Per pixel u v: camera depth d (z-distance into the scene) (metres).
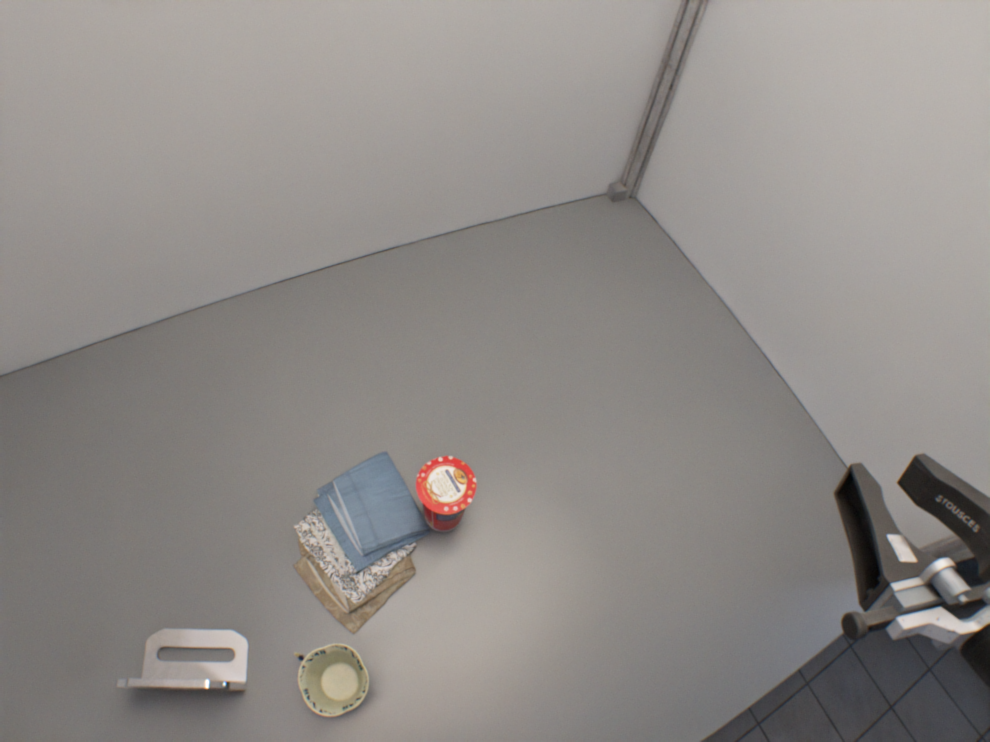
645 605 0.705
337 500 0.719
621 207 1.110
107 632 0.612
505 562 0.720
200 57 0.571
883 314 0.705
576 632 0.680
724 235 0.944
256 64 0.610
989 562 0.261
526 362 0.887
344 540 0.690
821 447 0.860
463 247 1.004
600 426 0.840
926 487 0.299
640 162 1.044
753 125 0.799
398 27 0.654
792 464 0.838
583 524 0.757
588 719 0.625
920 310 0.651
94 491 0.702
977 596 0.236
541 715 0.624
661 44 0.854
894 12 0.555
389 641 0.653
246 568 0.678
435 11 0.656
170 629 0.618
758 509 0.792
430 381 0.851
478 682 0.638
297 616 0.655
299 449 0.772
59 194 0.611
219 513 0.711
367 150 0.792
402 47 0.680
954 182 0.562
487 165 0.925
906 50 0.558
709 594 0.719
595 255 1.028
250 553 0.689
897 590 0.232
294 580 0.678
